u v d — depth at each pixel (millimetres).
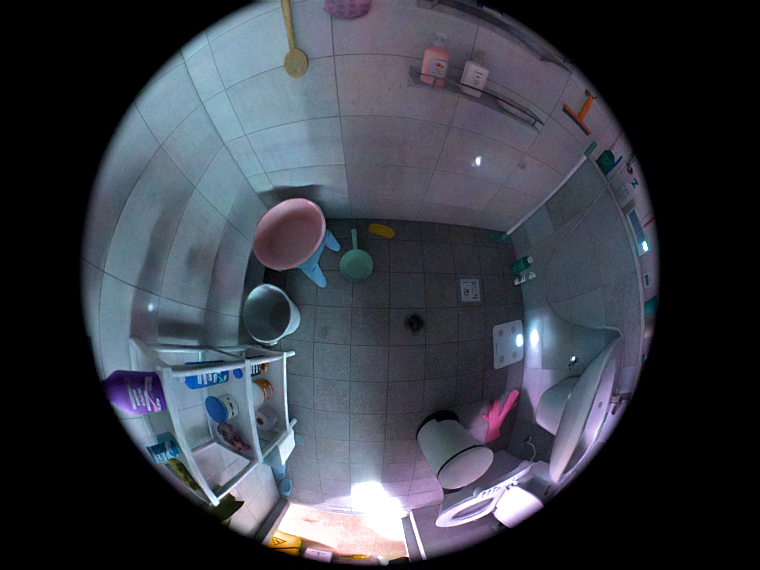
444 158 672
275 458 491
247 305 787
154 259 284
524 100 278
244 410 430
